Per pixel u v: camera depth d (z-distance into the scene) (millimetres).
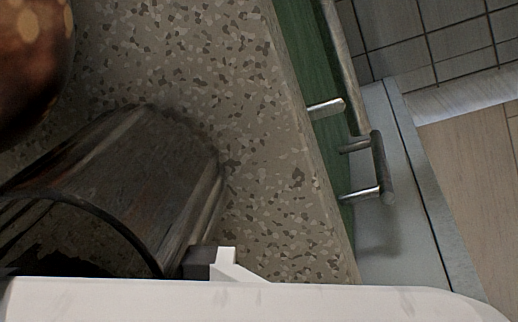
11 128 194
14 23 175
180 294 120
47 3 185
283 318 110
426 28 1045
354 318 110
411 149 714
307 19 678
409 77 1081
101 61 236
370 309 113
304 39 580
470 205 1148
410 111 1100
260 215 248
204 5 220
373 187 484
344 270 250
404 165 682
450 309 111
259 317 111
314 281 255
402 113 855
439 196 575
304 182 239
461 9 1023
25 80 184
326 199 247
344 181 581
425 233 524
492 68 1049
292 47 469
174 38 227
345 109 333
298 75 458
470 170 1123
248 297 119
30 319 110
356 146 602
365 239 553
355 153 778
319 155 264
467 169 1123
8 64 177
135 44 231
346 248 267
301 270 254
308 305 115
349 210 552
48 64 190
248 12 218
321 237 246
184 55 229
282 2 486
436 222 530
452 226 514
